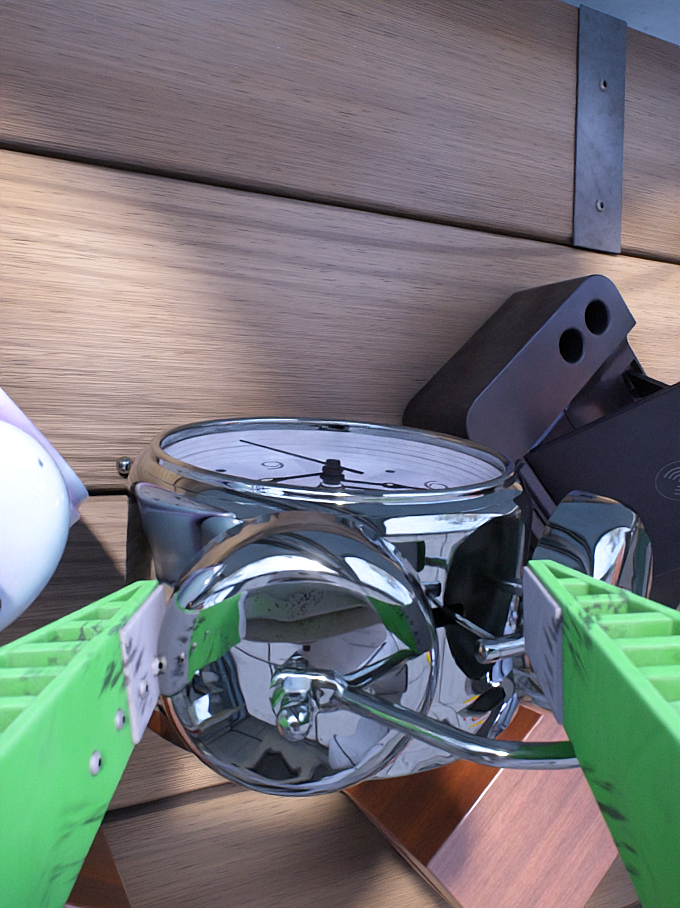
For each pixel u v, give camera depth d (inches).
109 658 4.45
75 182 9.26
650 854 3.28
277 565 5.00
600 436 10.34
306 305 10.82
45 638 4.59
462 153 12.04
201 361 10.10
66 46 9.16
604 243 13.53
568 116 13.09
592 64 13.24
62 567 9.35
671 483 10.52
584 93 13.17
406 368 11.67
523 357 10.60
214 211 10.12
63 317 9.25
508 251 12.55
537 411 10.76
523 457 11.10
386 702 4.83
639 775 3.36
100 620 4.76
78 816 3.86
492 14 12.23
